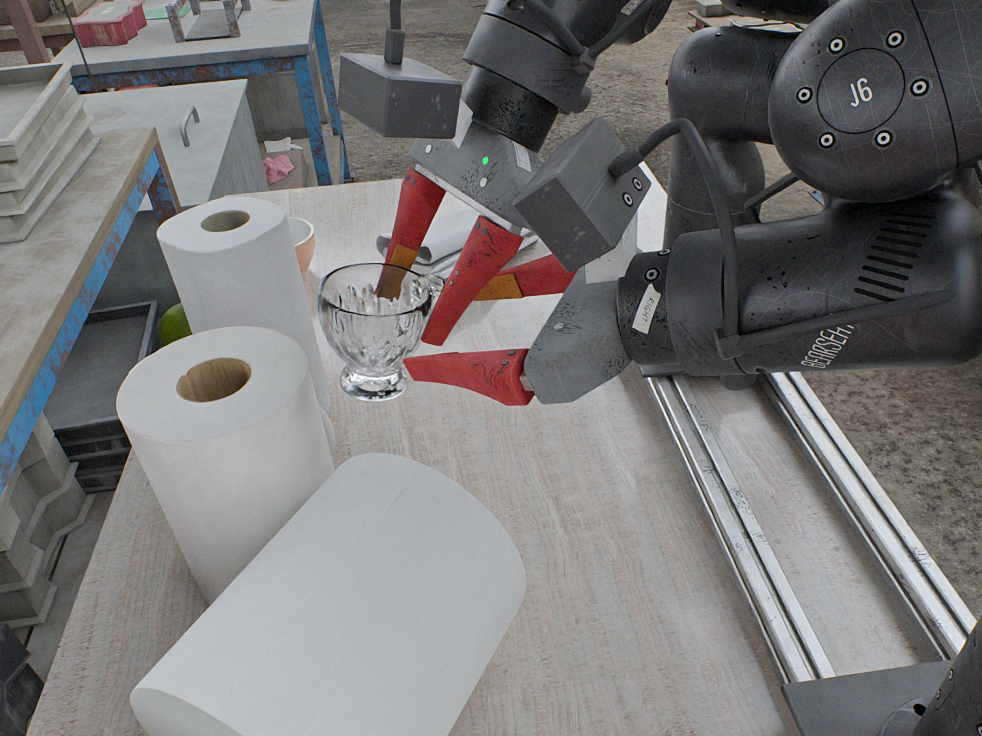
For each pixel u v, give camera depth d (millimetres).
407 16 5485
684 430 744
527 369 393
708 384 844
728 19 3941
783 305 343
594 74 4253
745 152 742
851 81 271
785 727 542
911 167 272
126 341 1293
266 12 2350
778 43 659
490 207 452
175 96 1833
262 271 693
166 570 677
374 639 438
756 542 633
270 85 3114
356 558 466
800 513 694
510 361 403
